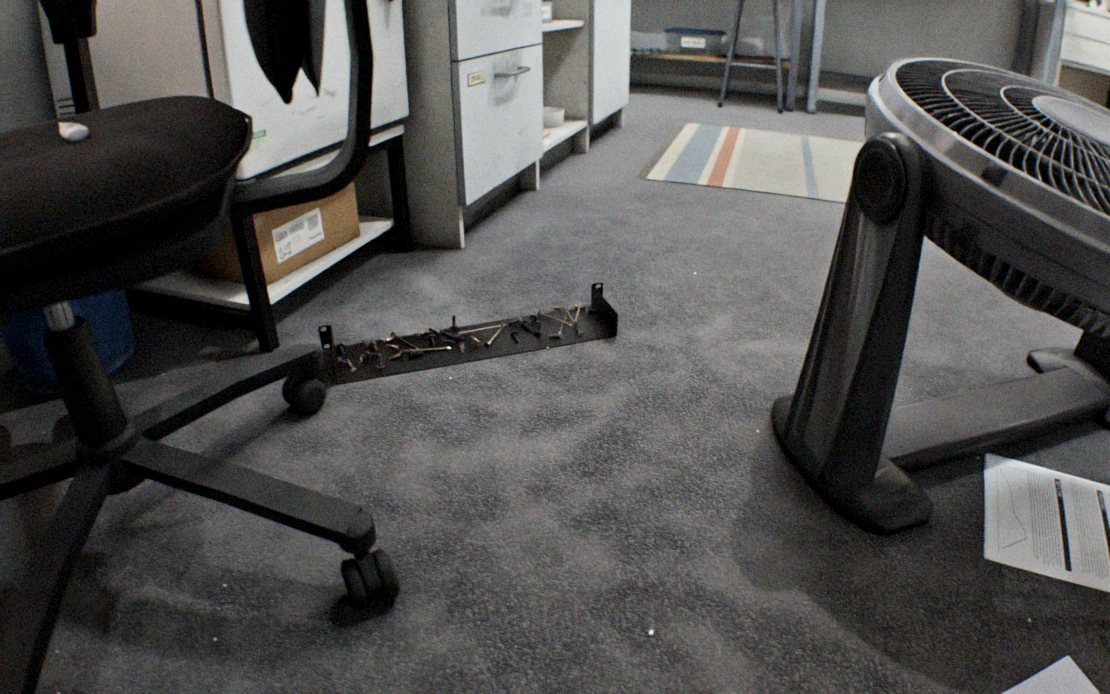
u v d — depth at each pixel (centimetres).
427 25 118.5
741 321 110.8
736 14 283.5
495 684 52.9
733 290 121.6
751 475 76.6
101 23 82.8
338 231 121.0
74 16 61.7
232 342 105.5
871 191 60.6
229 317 102.6
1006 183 50.1
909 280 59.6
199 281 110.2
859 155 61.5
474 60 126.2
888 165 57.4
